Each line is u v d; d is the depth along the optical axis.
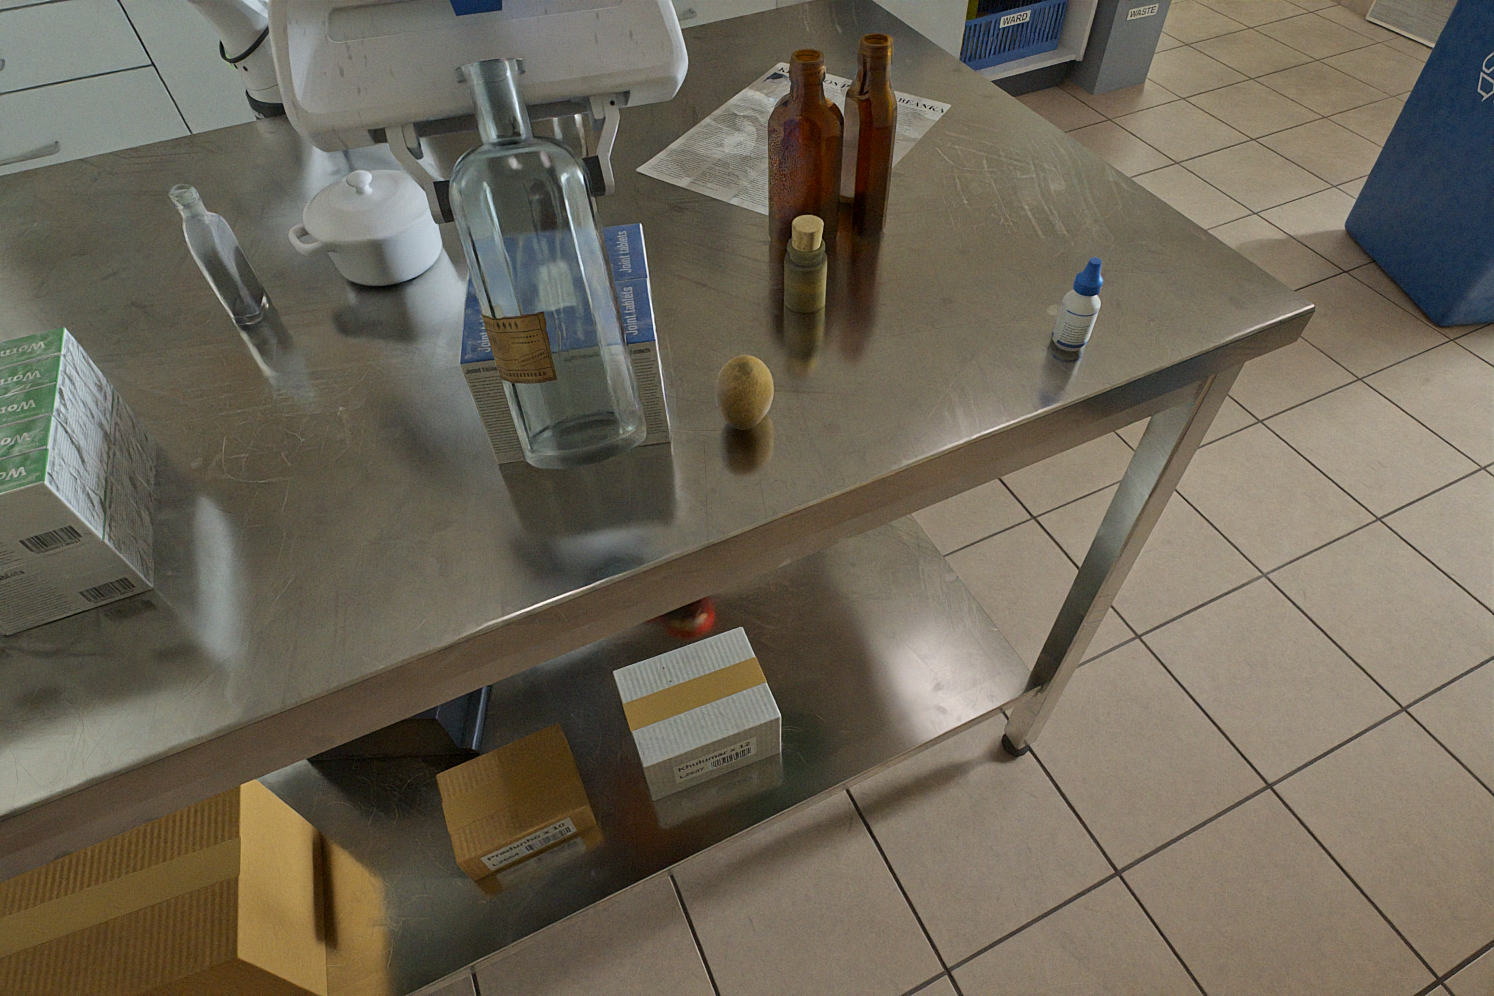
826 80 0.963
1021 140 0.870
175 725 0.479
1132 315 0.690
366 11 0.415
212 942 0.820
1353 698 1.436
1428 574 1.591
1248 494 1.722
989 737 1.406
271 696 0.489
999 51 2.761
